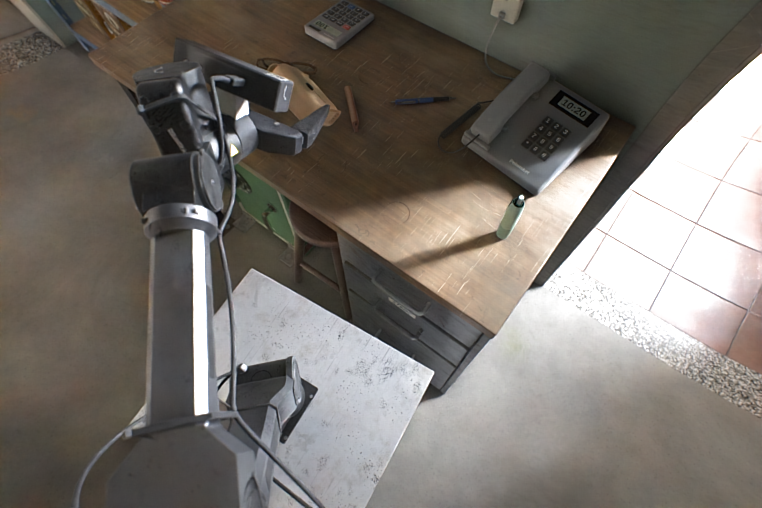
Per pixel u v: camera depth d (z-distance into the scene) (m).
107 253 1.627
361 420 0.671
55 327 1.503
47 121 1.911
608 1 0.764
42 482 1.302
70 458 1.324
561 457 1.311
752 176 1.754
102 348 1.469
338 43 0.986
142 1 1.544
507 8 0.856
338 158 0.860
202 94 0.396
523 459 1.310
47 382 1.422
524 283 0.740
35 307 1.536
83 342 1.479
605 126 0.891
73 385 1.416
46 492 1.291
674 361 1.435
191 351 0.305
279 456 0.650
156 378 0.298
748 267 1.583
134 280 1.578
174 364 0.302
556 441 1.331
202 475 0.276
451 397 1.390
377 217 0.800
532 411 1.370
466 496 1.268
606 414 1.364
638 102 0.855
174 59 0.436
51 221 1.690
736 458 1.318
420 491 1.275
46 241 1.651
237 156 0.456
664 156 1.807
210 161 0.384
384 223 0.794
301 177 0.841
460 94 0.933
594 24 0.802
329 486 0.632
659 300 1.530
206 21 1.043
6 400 1.403
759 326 1.489
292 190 0.828
